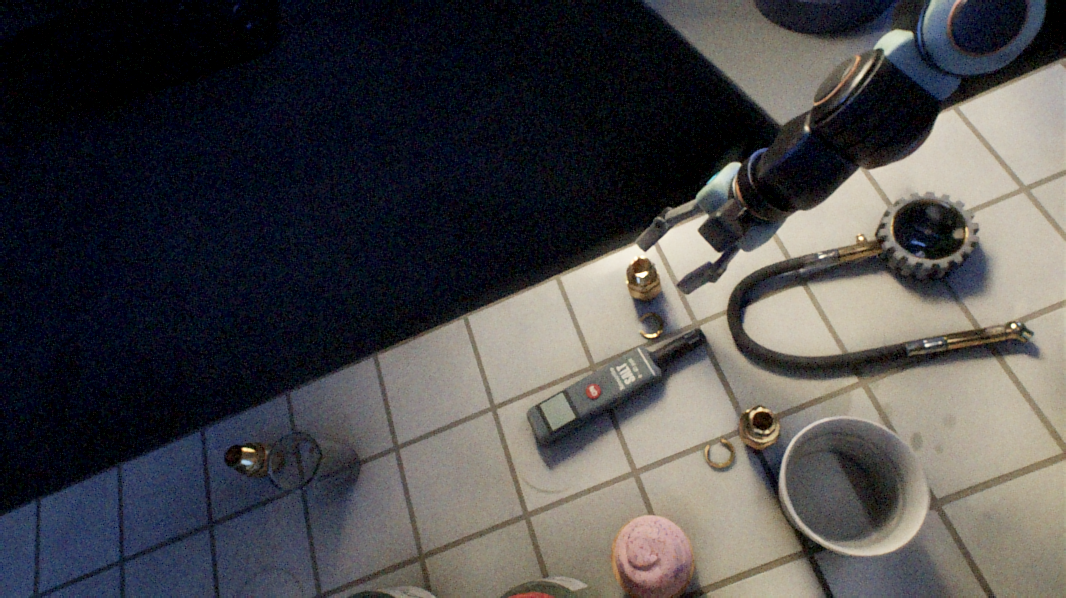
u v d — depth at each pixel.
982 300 0.499
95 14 1.902
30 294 1.984
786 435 0.497
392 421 0.585
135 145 2.129
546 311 0.589
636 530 0.449
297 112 1.997
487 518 0.530
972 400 0.475
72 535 0.624
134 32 1.995
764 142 0.999
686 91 1.665
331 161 1.882
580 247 1.568
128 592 0.586
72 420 1.755
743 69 0.710
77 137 2.223
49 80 2.106
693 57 1.700
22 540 0.636
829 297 0.530
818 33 0.701
